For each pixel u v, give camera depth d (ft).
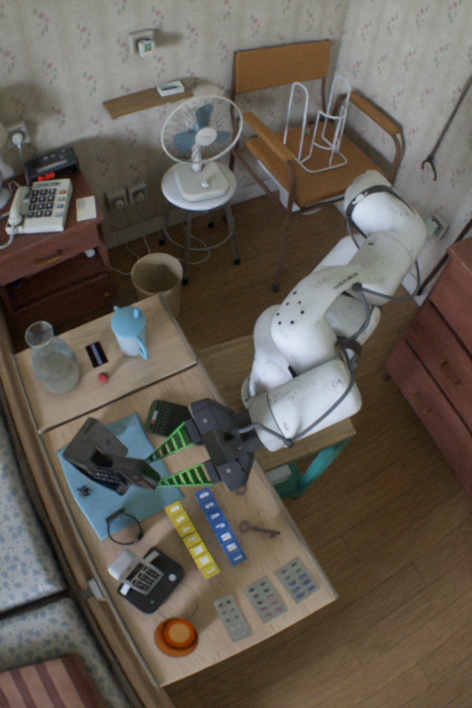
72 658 2.868
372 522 5.417
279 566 2.897
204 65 5.438
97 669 3.021
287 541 2.986
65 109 5.021
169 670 2.495
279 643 4.640
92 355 3.620
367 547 5.254
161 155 6.386
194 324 6.734
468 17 3.918
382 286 2.188
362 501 5.554
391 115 5.885
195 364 3.657
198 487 3.155
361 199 2.305
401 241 2.272
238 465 2.035
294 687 4.349
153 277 6.603
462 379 4.692
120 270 7.160
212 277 7.161
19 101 4.600
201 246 7.460
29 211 4.830
